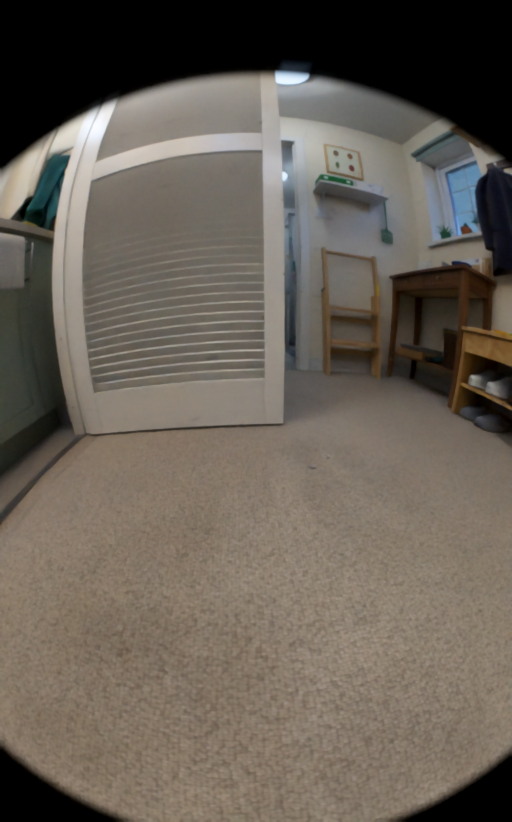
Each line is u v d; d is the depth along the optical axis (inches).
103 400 30.09
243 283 25.03
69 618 10.09
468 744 3.02
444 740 3.94
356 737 5.62
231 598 12.75
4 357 20.49
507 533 14.44
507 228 17.51
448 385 55.90
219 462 25.72
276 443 29.36
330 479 22.86
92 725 5.13
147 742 5.23
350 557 15.04
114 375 29.03
